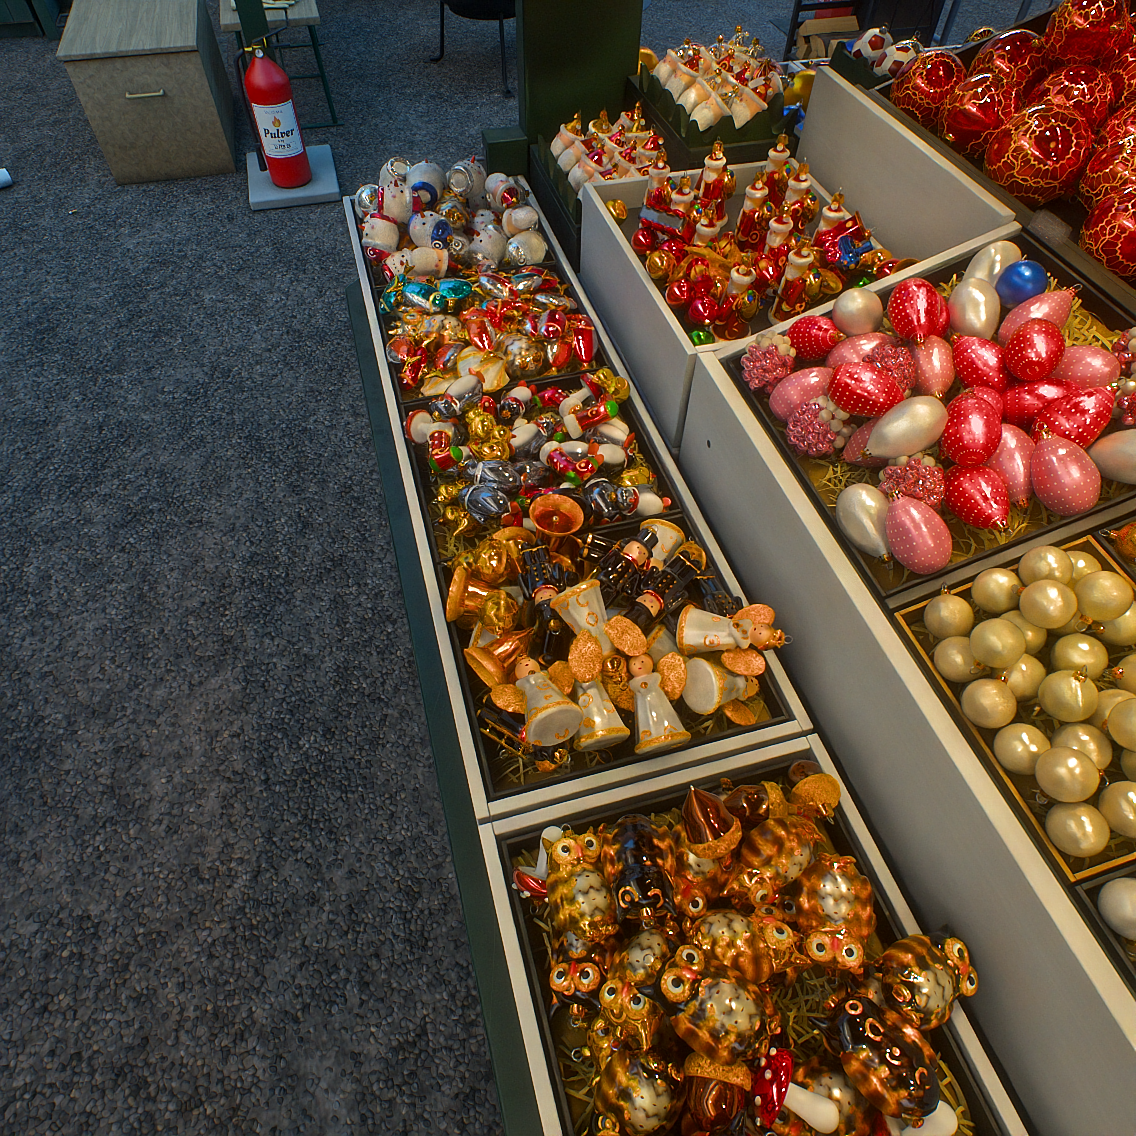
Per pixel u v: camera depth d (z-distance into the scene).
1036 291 0.560
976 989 0.423
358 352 0.971
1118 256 0.572
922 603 0.481
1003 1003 0.422
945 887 0.453
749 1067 0.396
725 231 0.833
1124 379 0.481
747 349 0.609
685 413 0.702
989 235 0.626
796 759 0.526
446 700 0.670
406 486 0.676
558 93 0.978
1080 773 0.380
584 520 0.646
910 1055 0.386
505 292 0.805
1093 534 0.474
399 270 0.871
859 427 0.583
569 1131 0.398
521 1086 0.498
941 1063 0.431
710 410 0.639
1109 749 0.400
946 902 0.455
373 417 0.895
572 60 0.953
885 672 0.467
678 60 0.907
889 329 0.623
